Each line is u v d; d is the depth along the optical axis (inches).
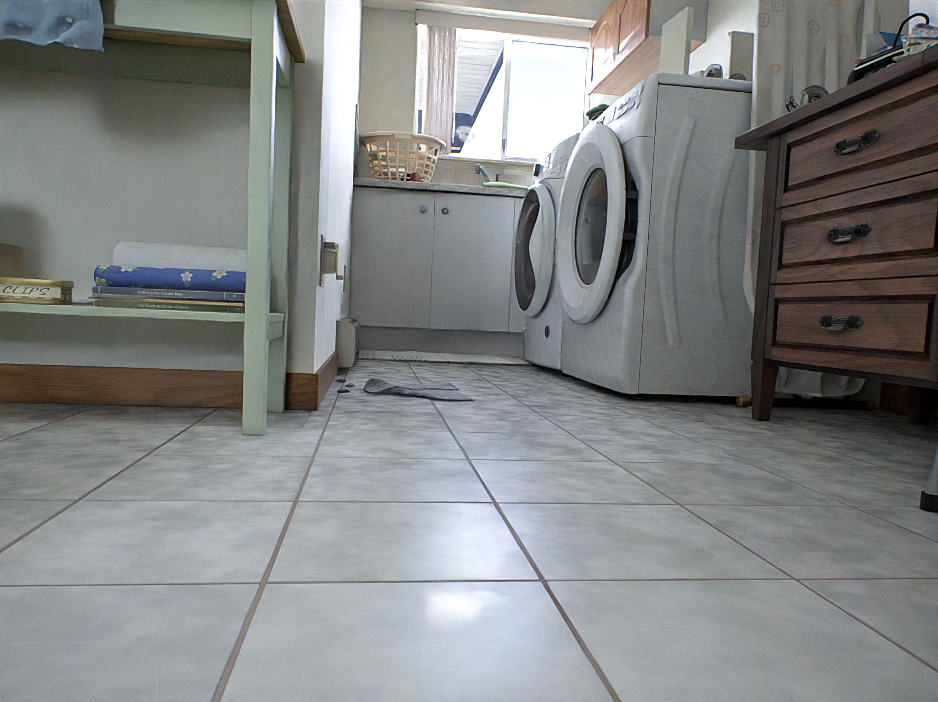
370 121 163.93
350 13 105.13
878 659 19.99
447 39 166.30
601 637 20.52
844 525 33.48
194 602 21.63
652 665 19.00
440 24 162.19
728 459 48.28
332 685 17.27
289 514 31.22
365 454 44.35
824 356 58.51
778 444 55.43
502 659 18.96
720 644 20.44
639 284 79.01
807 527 32.85
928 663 20.01
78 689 16.61
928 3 79.63
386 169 152.76
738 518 33.81
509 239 146.49
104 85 57.78
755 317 69.11
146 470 37.72
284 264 58.59
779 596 24.27
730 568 26.85
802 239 62.16
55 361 58.83
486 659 18.92
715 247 79.81
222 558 25.41
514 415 64.33
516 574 25.19
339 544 27.48
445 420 59.57
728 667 19.10
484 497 35.38
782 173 65.59
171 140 58.79
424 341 147.99
